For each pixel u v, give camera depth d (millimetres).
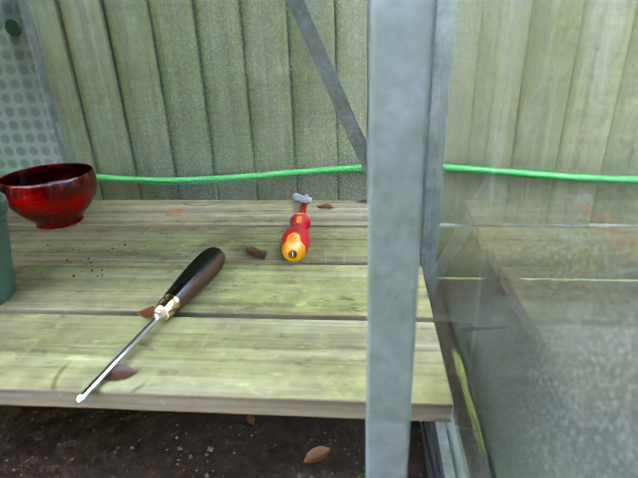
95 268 537
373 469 271
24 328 429
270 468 699
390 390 247
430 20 174
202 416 798
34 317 446
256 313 443
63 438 761
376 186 202
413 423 773
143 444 749
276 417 790
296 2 640
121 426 787
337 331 411
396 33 177
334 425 772
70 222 657
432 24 175
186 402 348
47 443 753
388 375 243
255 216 674
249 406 344
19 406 834
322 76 677
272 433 762
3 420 807
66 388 354
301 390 345
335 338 402
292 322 426
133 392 349
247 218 668
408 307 225
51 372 372
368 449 266
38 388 356
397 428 257
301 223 575
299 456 719
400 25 175
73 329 426
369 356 239
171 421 789
